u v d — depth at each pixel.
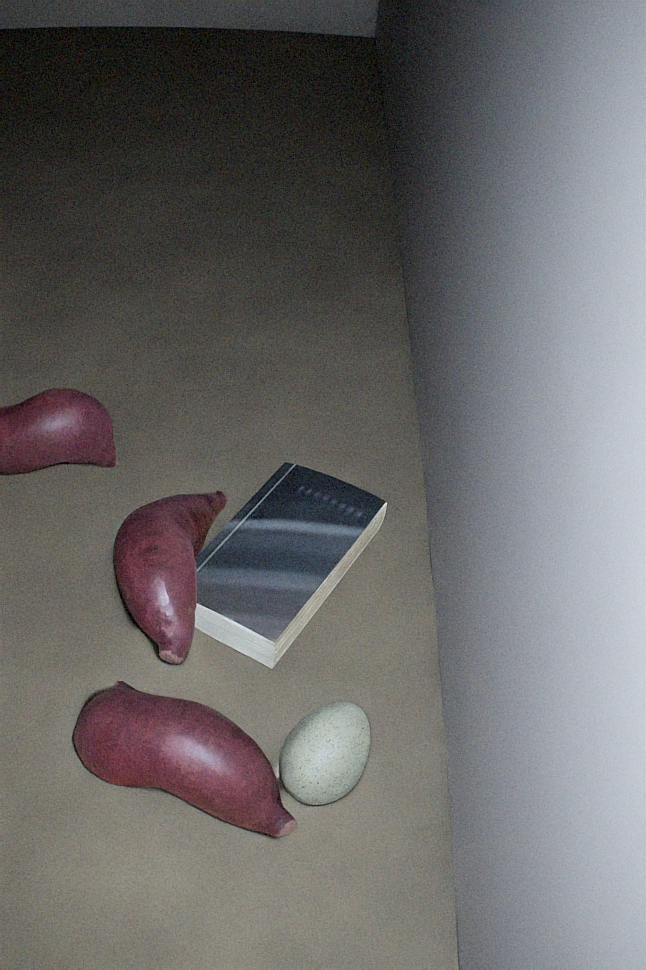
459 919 0.495
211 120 1.315
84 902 0.494
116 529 0.706
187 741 0.499
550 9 0.398
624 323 0.304
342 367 0.878
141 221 1.065
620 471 0.303
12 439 0.684
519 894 0.380
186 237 1.042
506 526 0.467
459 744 0.545
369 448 0.796
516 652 0.428
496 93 0.528
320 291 0.974
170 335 0.896
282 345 0.897
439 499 0.686
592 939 0.283
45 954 0.468
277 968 0.476
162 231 1.049
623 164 0.304
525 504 0.431
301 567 0.635
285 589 0.619
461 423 0.612
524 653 0.413
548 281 0.405
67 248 1.010
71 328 0.895
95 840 0.523
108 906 0.493
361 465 0.780
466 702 0.535
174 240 1.035
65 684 0.601
